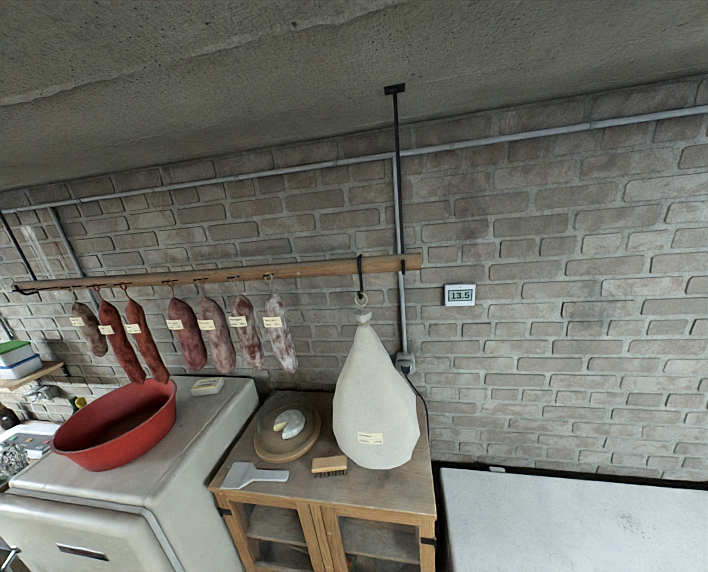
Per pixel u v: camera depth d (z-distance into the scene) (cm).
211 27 28.8
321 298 100.4
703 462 95.9
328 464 77.9
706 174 68.2
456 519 88.0
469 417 107.3
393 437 62.6
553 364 93.2
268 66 37.5
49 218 110.1
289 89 45.3
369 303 97.5
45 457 84.5
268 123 61.6
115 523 63.6
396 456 64.6
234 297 107.2
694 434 93.0
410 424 63.6
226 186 92.2
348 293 97.6
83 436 85.1
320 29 30.9
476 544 81.3
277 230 94.1
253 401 111.8
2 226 116.2
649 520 82.3
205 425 90.1
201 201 95.8
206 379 109.0
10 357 121.2
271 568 90.9
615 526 81.8
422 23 31.9
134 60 33.0
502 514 88.0
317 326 105.1
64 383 146.9
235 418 99.8
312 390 116.9
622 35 39.8
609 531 80.8
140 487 71.1
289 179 87.4
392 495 71.3
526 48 40.5
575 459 105.5
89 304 122.6
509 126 72.2
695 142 66.8
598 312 84.4
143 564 65.4
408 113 66.3
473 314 92.1
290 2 26.6
